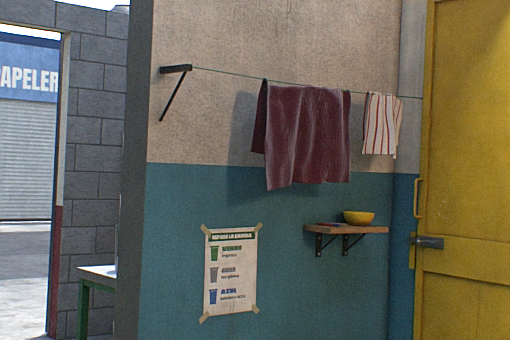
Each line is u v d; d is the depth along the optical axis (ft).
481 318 9.131
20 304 22.773
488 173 9.131
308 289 9.438
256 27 8.853
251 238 8.864
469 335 9.243
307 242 9.413
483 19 9.285
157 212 8.087
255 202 8.897
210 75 8.469
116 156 19.452
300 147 8.758
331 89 8.972
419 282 9.802
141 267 7.989
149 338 8.062
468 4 9.461
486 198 9.143
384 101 9.602
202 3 8.385
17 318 20.830
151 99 8.014
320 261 9.554
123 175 8.337
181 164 8.259
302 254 9.366
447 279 9.526
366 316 10.082
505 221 8.945
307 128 8.742
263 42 8.921
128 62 8.354
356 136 9.901
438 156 9.701
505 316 8.895
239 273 8.763
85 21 18.860
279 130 8.435
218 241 8.574
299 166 8.789
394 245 10.292
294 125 8.558
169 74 8.143
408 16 10.274
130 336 8.082
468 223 9.325
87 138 18.950
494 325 8.996
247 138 8.805
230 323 8.711
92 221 19.077
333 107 8.953
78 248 18.868
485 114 9.192
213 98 8.500
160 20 8.062
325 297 9.619
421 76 10.065
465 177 9.374
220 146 8.572
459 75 9.507
